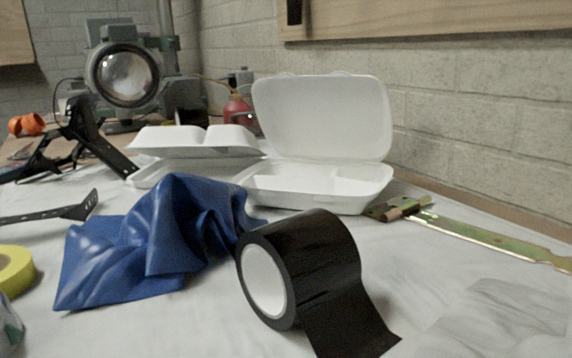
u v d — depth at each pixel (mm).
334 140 759
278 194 616
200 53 1882
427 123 735
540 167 567
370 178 724
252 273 404
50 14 2360
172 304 429
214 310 416
